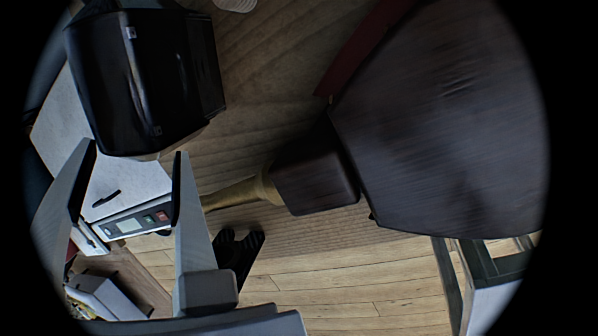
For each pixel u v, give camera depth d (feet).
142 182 1.184
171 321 0.188
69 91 1.045
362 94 0.360
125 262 7.574
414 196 0.414
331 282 4.860
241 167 0.691
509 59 0.275
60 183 0.217
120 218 1.437
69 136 1.214
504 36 0.264
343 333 5.766
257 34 0.504
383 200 0.436
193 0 0.504
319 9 0.448
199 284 0.214
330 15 0.448
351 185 0.447
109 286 7.684
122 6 0.290
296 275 5.071
